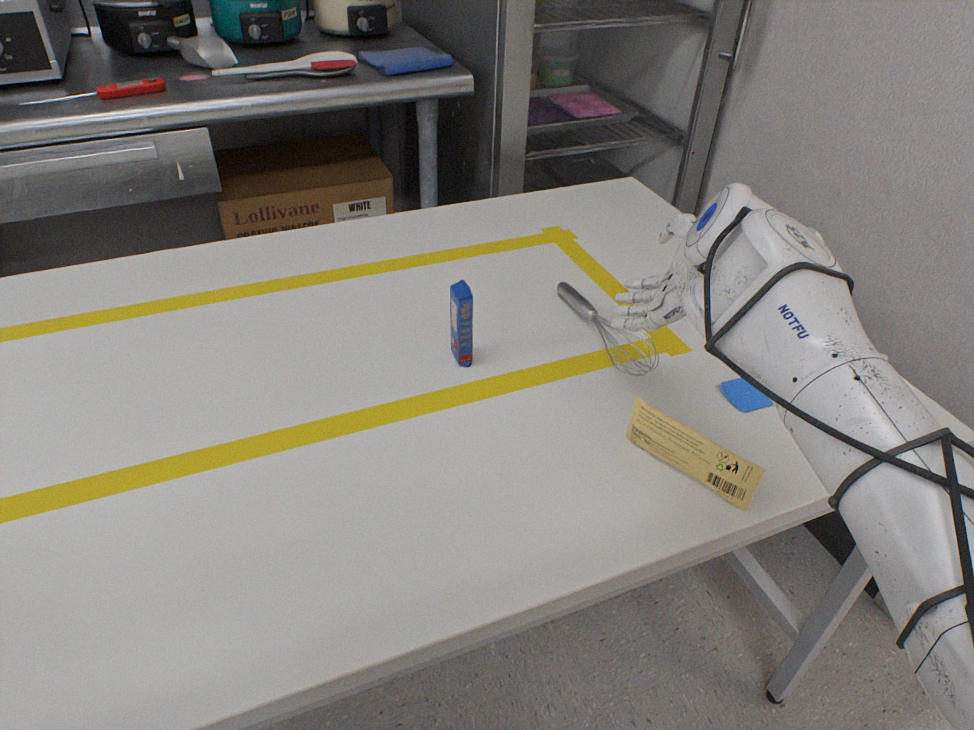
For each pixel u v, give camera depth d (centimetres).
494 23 127.7
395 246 115.0
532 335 96.6
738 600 147.0
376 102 130.3
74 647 58.8
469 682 131.3
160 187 125.0
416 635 61.0
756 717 127.5
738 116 153.7
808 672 134.6
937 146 113.1
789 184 144.7
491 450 79.0
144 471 74.8
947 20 106.6
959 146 109.7
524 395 86.7
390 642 60.4
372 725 124.4
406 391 86.5
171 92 121.5
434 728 124.4
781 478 77.0
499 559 67.5
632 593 147.7
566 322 99.4
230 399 84.3
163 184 124.9
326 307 100.4
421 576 65.7
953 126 109.8
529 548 68.7
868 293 132.6
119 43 136.2
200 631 60.5
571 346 94.9
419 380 88.3
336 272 108.0
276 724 123.9
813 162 137.6
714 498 74.5
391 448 78.8
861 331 46.8
